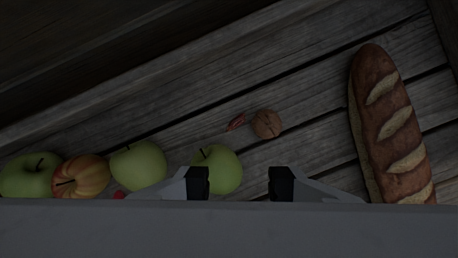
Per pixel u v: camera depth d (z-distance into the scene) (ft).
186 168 0.317
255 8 1.168
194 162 0.820
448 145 0.911
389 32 0.887
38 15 0.604
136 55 1.115
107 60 1.035
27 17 0.595
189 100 0.946
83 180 0.791
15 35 0.640
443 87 0.893
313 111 0.926
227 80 0.931
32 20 0.612
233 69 0.927
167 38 1.075
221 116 0.945
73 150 0.988
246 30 0.736
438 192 0.927
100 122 0.972
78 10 0.648
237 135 0.949
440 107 0.900
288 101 0.927
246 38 0.792
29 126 0.798
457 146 0.910
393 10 0.879
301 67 1.962
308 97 0.922
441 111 0.901
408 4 0.874
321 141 0.934
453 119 0.906
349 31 0.893
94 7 0.664
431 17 0.875
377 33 0.985
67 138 0.985
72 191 0.789
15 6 0.547
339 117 0.922
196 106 0.946
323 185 0.245
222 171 0.756
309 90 0.920
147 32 0.939
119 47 0.963
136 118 0.963
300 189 0.260
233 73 0.928
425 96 0.900
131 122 0.965
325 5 0.806
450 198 0.927
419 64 0.891
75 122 0.932
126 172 0.748
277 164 0.950
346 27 0.892
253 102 0.934
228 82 0.932
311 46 0.904
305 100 0.924
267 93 0.929
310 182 0.255
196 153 0.869
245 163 0.956
